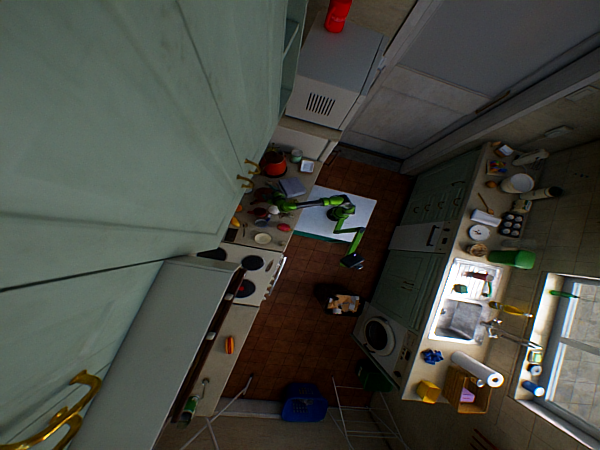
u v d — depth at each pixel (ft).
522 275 4.659
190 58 0.652
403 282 5.833
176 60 0.602
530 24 3.193
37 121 0.372
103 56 0.424
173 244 1.125
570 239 4.170
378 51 2.564
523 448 3.614
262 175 3.814
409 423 5.633
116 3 0.406
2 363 0.507
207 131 0.948
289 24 1.635
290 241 7.059
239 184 1.928
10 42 0.312
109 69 0.445
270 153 3.455
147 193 0.741
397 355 5.028
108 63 0.438
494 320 4.423
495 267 4.840
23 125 0.358
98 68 0.425
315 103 2.778
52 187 0.442
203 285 1.141
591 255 3.813
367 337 6.234
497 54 3.699
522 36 3.364
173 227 1.088
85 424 1.015
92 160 0.497
